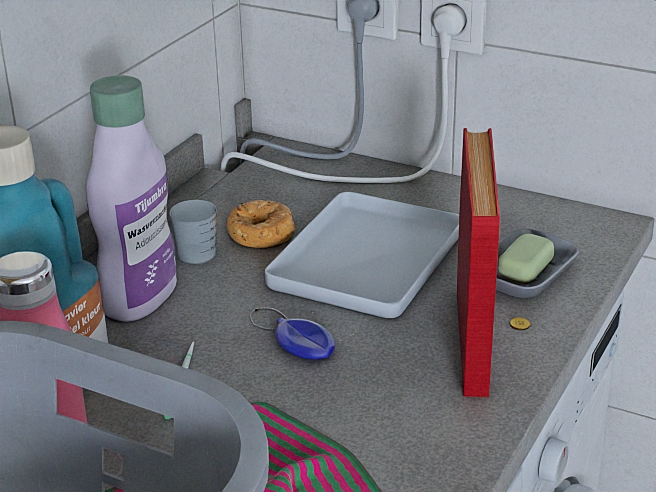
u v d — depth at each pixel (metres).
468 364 1.204
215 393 0.864
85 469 0.950
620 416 1.697
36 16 1.311
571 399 1.401
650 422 1.678
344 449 1.158
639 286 1.586
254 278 1.425
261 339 1.318
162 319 1.356
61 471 0.962
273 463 1.142
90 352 0.910
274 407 1.214
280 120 1.737
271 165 1.645
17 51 1.297
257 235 1.469
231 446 0.841
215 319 1.353
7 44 1.281
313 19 1.631
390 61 1.605
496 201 1.142
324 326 1.337
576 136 1.527
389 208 1.539
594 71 1.475
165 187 1.335
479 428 1.182
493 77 1.544
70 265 1.173
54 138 1.385
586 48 1.466
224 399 0.858
